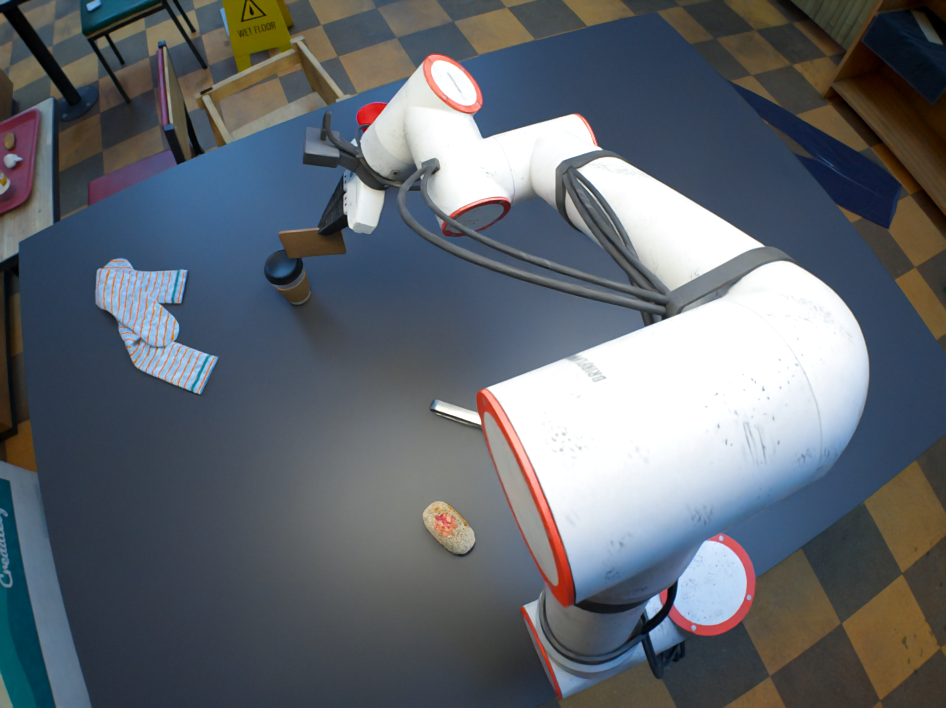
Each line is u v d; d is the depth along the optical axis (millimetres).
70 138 2310
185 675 715
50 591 1331
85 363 912
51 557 1407
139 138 2287
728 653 1485
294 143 1111
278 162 1090
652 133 1125
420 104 561
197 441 860
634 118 1142
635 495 223
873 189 2179
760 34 2604
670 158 1098
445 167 552
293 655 735
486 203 550
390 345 929
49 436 856
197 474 838
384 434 869
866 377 261
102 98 2416
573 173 473
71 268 994
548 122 580
